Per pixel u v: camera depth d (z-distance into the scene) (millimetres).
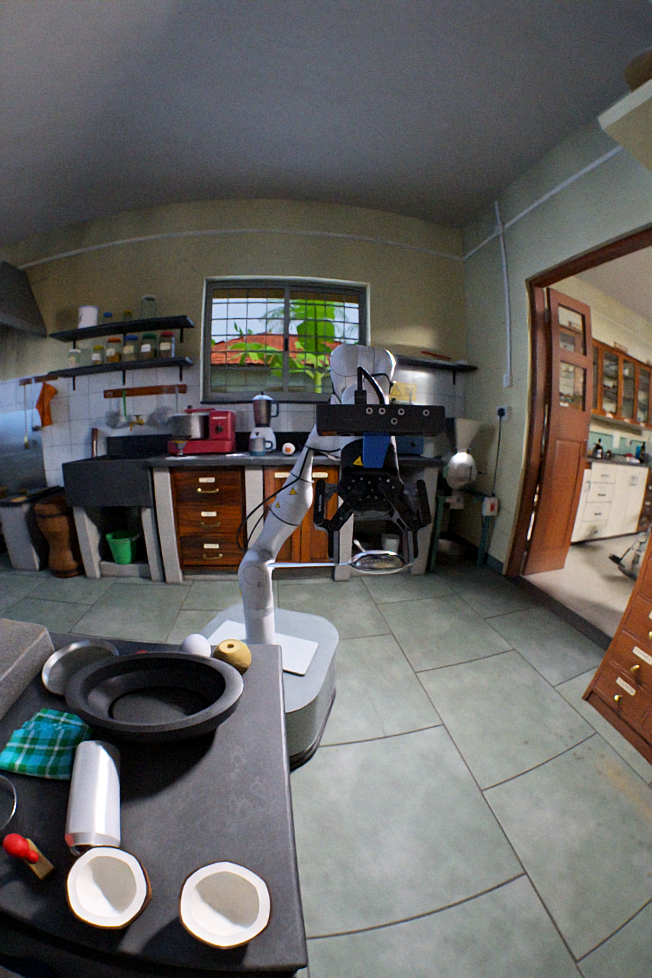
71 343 1888
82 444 2092
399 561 324
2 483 2050
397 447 1960
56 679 433
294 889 177
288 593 1790
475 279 1954
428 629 1417
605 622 1236
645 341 2387
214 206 1756
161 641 1283
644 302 1990
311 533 1847
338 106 895
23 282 1590
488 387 2034
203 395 2214
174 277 1880
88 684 380
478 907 268
